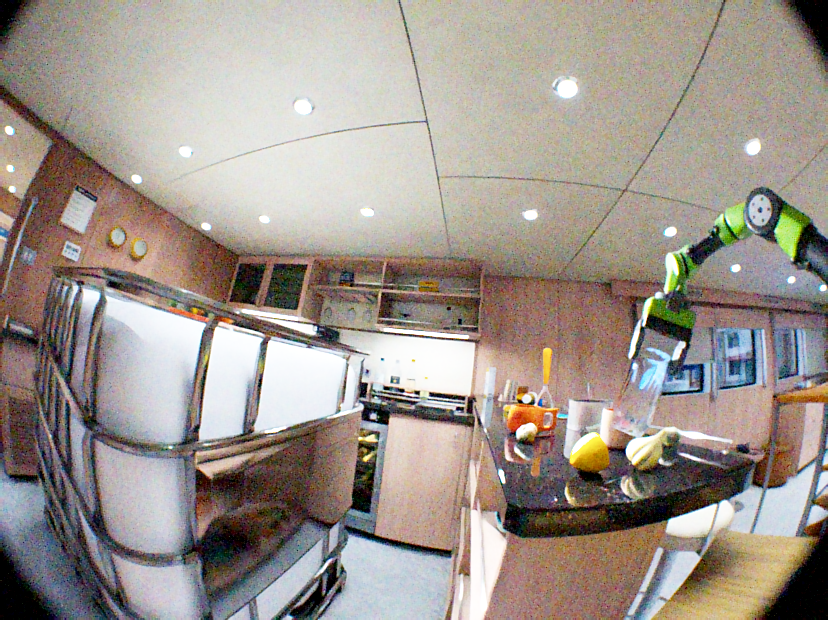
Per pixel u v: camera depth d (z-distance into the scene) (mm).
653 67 386
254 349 536
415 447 1342
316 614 515
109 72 410
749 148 379
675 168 670
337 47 559
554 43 453
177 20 358
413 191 1213
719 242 231
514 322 1945
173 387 302
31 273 548
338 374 890
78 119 535
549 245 1484
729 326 1357
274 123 845
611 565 173
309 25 484
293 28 487
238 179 1198
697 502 146
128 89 526
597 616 140
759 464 743
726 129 399
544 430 595
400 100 738
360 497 1404
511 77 592
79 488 188
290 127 869
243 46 516
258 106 758
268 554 389
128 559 131
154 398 271
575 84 542
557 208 1137
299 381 648
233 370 435
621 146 695
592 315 1816
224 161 1054
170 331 339
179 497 262
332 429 739
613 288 1731
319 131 891
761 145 333
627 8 277
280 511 463
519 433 515
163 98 631
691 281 1466
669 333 318
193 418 309
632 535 181
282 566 422
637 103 518
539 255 1630
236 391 429
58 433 247
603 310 1804
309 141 944
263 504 414
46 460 233
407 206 1341
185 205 1465
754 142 345
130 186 1190
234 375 434
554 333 1851
